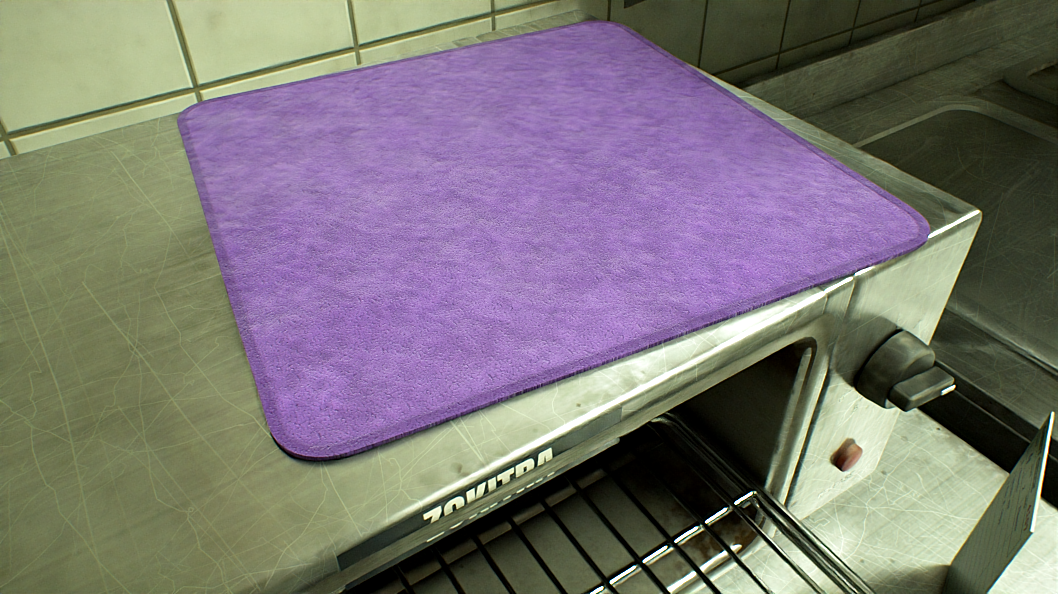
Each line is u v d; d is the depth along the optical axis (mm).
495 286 301
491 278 305
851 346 336
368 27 532
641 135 390
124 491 235
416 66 458
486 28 582
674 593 381
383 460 242
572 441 253
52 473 241
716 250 316
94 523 227
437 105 419
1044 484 513
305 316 287
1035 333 567
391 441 247
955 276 358
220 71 495
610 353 273
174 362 277
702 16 695
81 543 222
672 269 307
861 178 356
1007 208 689
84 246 332
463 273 307
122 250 329
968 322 579
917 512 456
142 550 219
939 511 456
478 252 318
